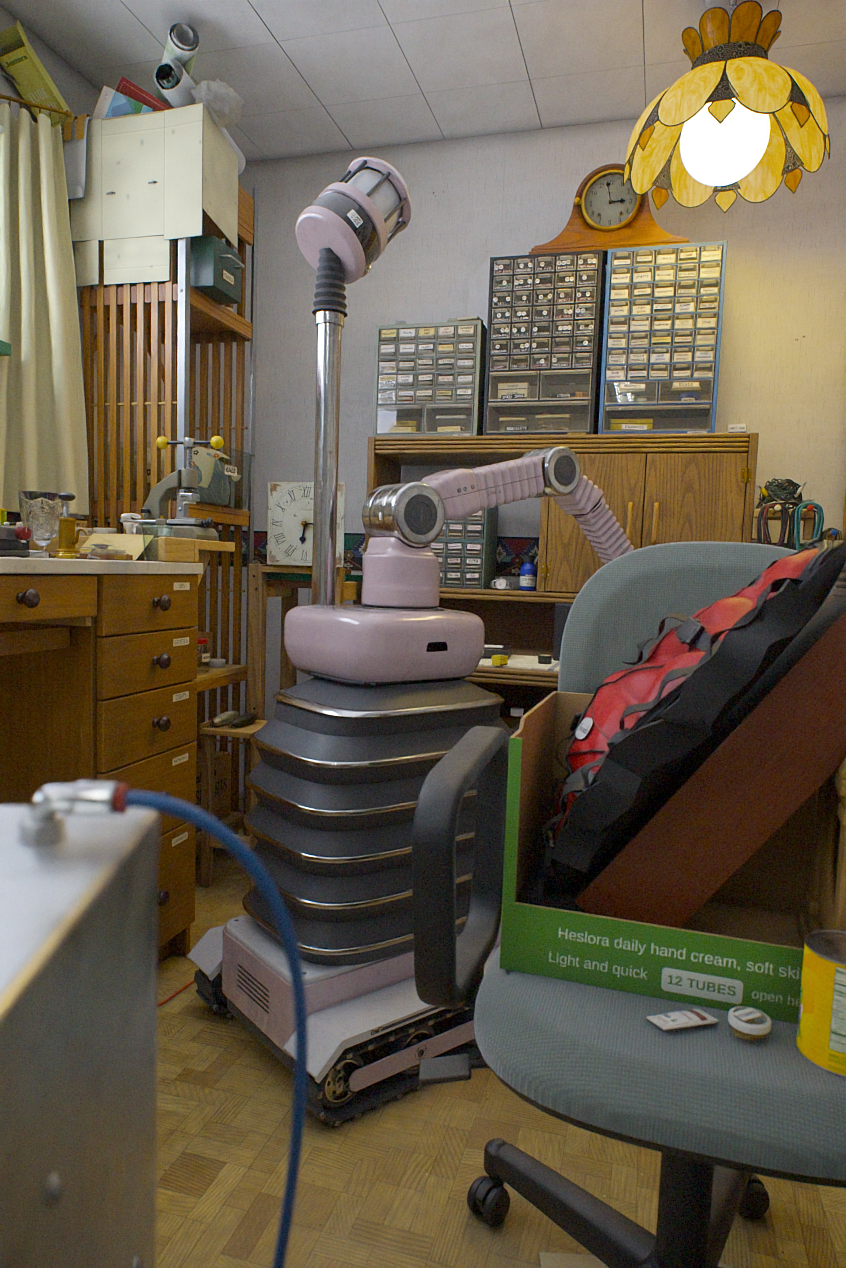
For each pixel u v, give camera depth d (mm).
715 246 2154
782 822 842
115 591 1560
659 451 2204
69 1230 211
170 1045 1568
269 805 1524
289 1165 335
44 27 2102
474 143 2564
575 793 877
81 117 2125
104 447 2217
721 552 1114
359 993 1466
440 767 894
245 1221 1156
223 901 2239
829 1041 727
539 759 1037
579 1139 1346
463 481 1629
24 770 1597
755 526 2153
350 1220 1164
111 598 1550
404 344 2404
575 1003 830
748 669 796
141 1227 292
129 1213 274
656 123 1992
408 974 1535
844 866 805
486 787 1104
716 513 2177
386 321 2687
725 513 2171
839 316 2325
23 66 2032
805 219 2329
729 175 1890
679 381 2216
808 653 822
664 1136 696
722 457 2162
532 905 882
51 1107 196
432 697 1521
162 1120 1357
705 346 2176
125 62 2239
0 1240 167
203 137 2049
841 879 808
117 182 2128
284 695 1569
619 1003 833
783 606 792
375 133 2562
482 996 878
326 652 1518
